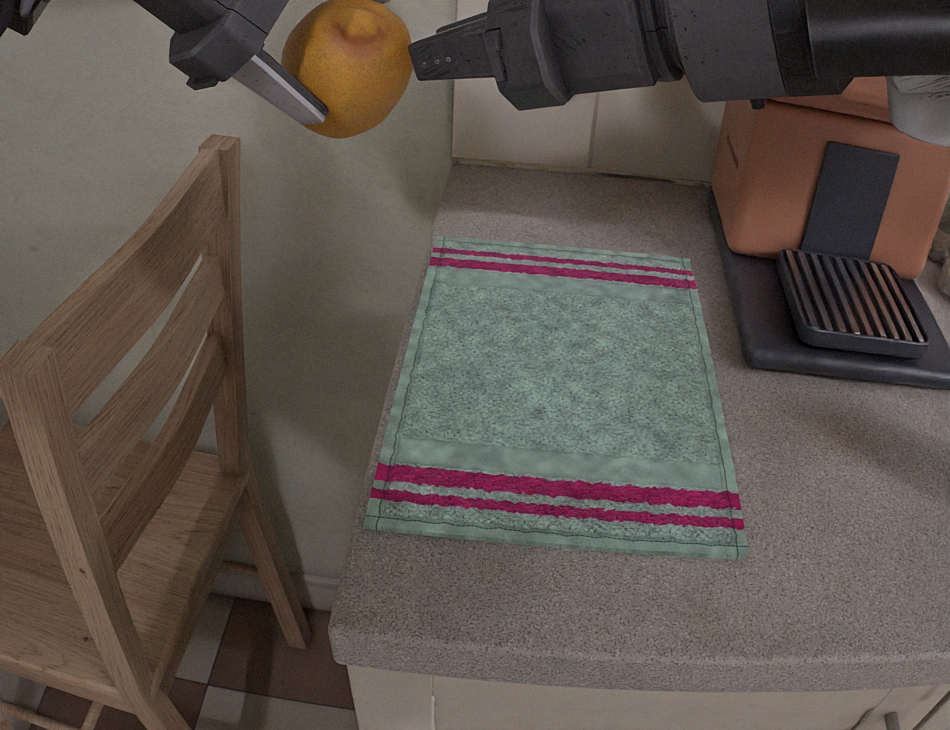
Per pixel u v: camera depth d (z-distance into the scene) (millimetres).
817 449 550
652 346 629
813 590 452
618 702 481
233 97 858
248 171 917
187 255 730
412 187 917
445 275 693
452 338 624
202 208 760
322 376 1104
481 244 737
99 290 585
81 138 898
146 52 826
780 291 671
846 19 263
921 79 294
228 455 1073
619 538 477
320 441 1183
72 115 878
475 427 548
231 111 869
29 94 860
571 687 472
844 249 683
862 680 425
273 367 1102
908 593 448
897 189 643
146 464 766
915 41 254
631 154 860
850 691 466
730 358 629
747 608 442
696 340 638
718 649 420
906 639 420
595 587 453
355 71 395
